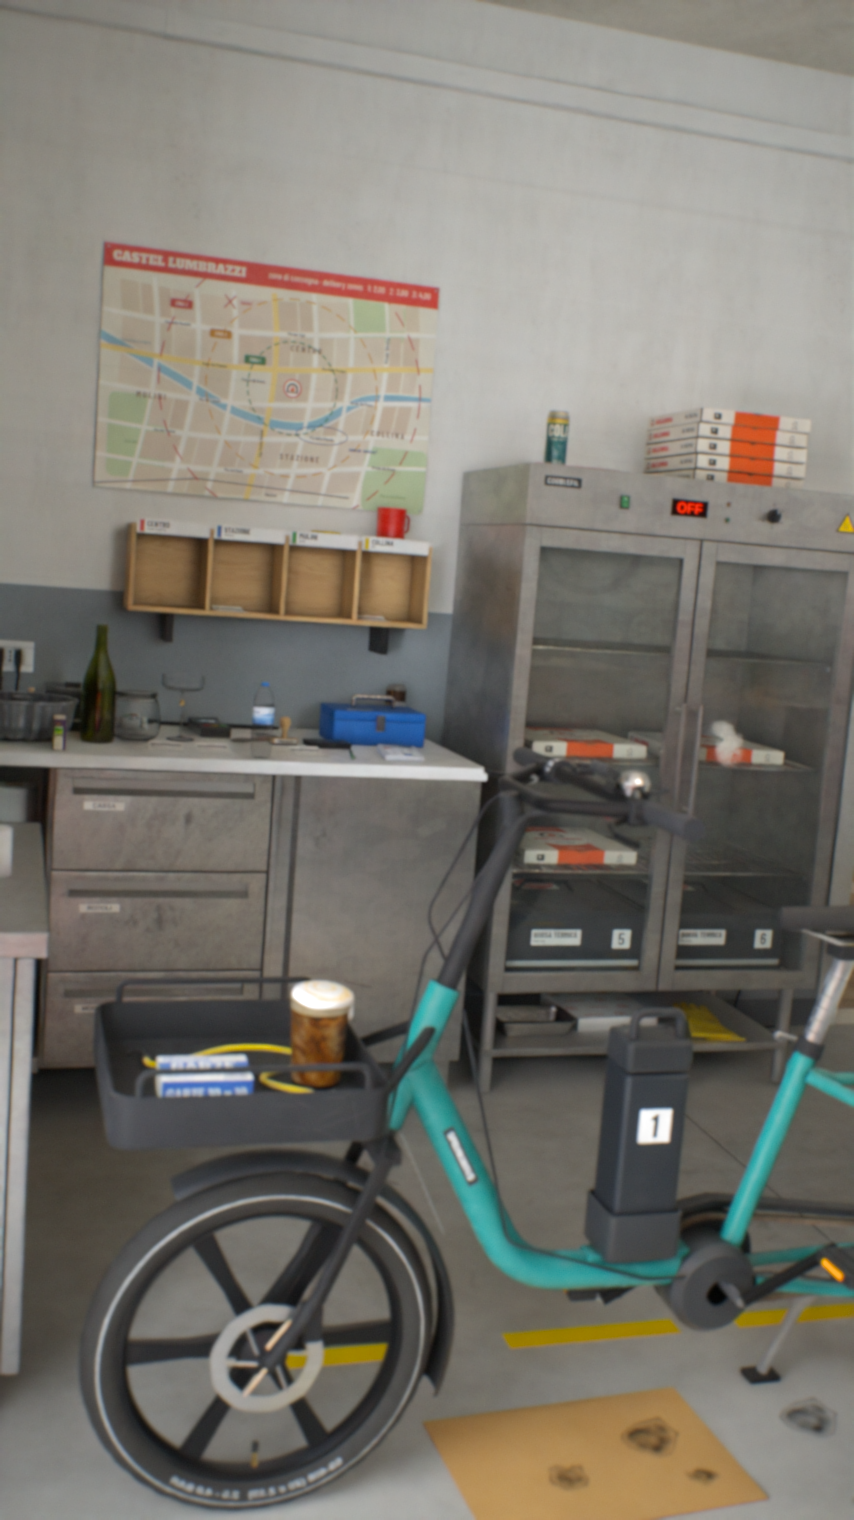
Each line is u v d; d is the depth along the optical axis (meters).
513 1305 2.672
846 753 4.454
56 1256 2.722
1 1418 2.209
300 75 3.702
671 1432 2.302
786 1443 2.303
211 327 3.720
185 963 3.310
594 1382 2.436
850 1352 2.597
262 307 3.749
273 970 3.396
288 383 3.797
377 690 4.006
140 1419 1.974
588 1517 2.077
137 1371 2.363
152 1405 2.273
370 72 3.725
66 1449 2.146
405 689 3.914
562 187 3.943
